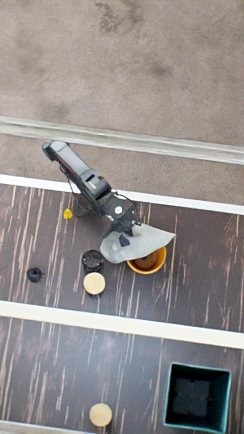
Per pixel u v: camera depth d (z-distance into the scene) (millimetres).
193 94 4170
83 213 3267
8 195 3284
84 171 2975
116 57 4216
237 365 3132
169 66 4205
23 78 4192
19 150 4106
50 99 4166
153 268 3127
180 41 4235
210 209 3272
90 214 3266
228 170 4080
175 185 4063
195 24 4257
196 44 4231
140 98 4166
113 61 4212
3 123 2449
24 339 3156
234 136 4119
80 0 4289
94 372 3127
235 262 3221
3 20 4264
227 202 4043
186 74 4195
